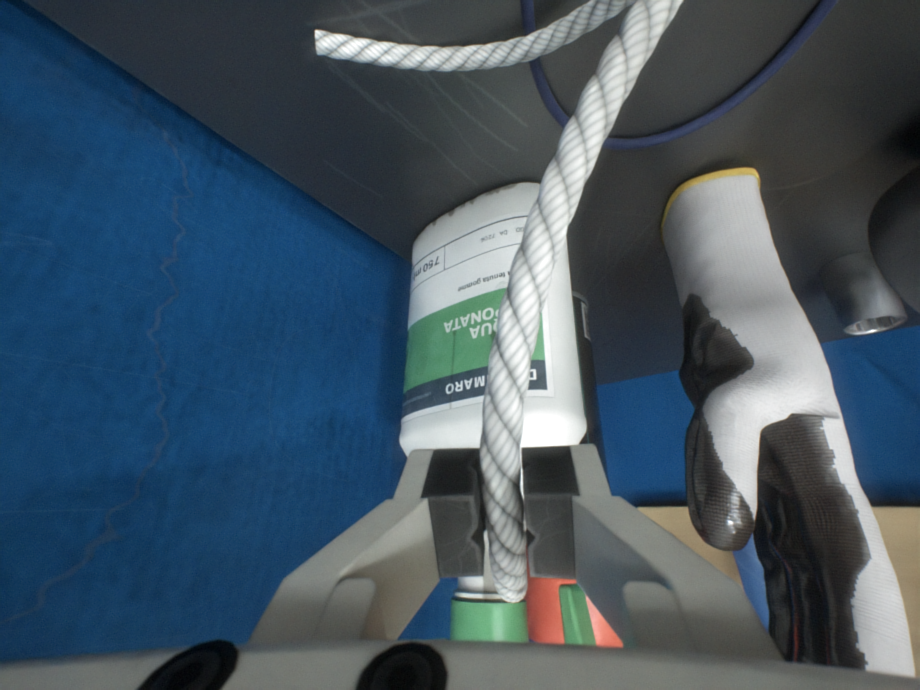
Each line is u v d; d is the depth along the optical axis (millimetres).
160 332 220
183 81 211
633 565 65
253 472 237
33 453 180
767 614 401
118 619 187
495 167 248
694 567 60
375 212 282
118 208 221
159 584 199
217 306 244
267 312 265
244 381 245
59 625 176
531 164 246
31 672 51
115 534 191
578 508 75
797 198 274
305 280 292
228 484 227
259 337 257
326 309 299
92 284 206
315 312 292
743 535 166
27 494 176
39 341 189
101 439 195
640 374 534
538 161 245
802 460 178
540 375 207
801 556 183
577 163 82
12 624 168
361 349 315
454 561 84
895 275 223
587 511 72
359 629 57
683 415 534
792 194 271
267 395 253
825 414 181
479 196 264
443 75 203
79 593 181
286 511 246
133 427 203
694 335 219
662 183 260
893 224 225
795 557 184
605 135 86
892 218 227
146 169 236
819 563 169
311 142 236
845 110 224
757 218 236
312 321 288
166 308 225
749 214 236
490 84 206
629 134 230
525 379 81
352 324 314
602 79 85
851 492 170
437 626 310
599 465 82
